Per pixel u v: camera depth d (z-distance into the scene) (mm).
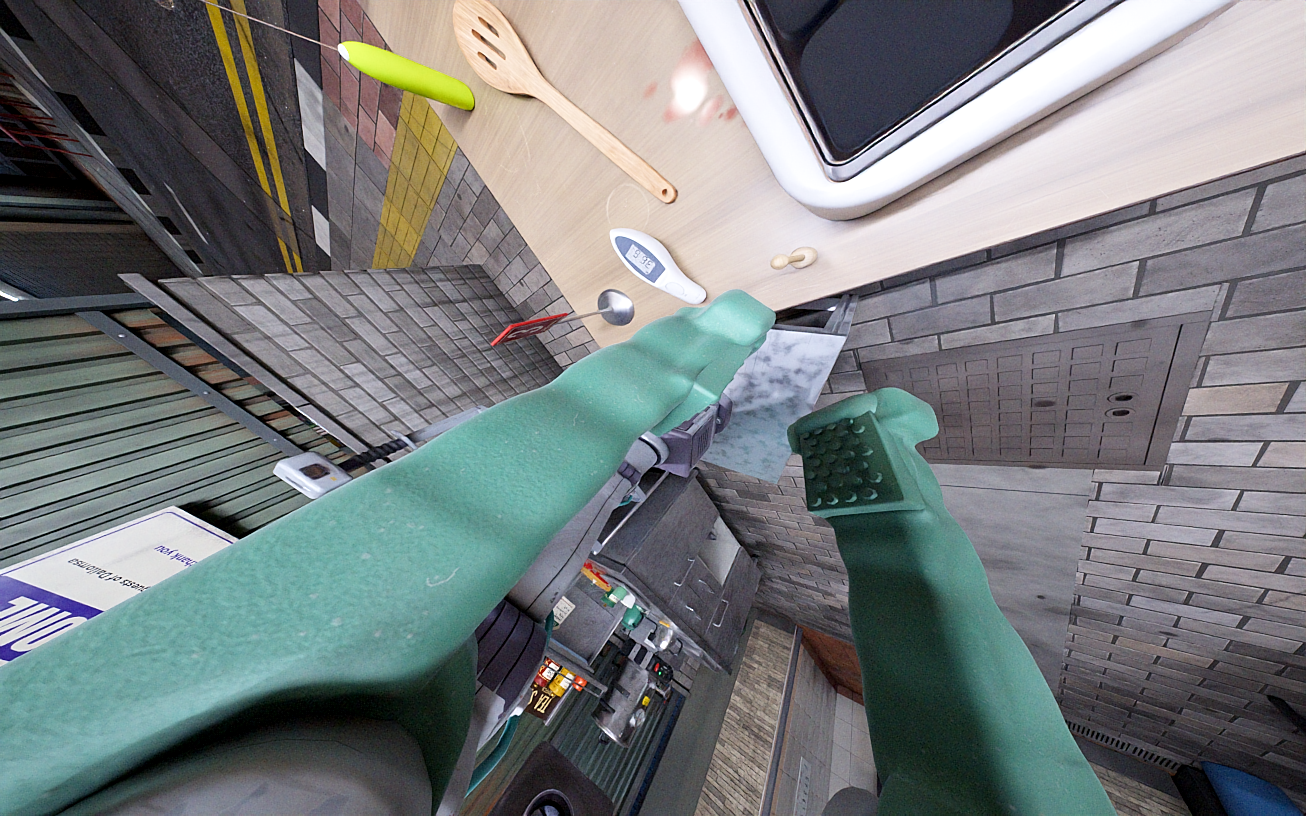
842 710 3321
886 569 50
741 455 764
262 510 1006
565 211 359
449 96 306
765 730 2259
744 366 578
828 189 175
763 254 285
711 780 2121
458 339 1452
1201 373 634
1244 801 1262
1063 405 783
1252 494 718
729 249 297
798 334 485
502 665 143
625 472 427
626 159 279
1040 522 1019
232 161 2212
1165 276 575
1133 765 1630
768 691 2473
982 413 888
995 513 1079
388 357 1239
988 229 206
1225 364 610
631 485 419
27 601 703
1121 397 719
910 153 151
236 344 958
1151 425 725
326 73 1245
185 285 903
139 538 814
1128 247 574
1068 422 801
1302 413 604
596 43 242
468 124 346
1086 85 125
